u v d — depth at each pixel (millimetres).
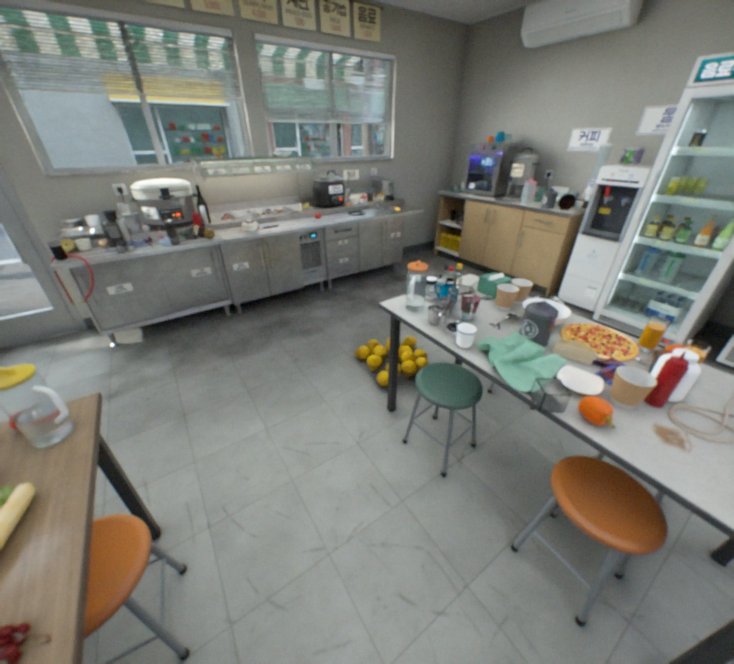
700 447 893
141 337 2792
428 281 1671
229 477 1634
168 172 2782
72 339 2770
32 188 2369
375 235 3648
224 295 3011
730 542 1244
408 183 4272
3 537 673
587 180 3260
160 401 2110
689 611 1164
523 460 1711
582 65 3030
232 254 2818
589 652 1073
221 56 2670
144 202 2404
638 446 897
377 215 3188
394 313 1588
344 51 3160
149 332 2863
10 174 2281
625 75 2801
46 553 673
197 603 1192
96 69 2310
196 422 1952
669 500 1519
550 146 3454
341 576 1263
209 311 3205
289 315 3124
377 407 2053
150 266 2555
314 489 1576
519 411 2016
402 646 1088
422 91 3825
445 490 1568
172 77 2564
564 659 1059
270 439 1839
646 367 1204
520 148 3638
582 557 1315
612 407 1027
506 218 3557
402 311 1601
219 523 1439
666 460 858
